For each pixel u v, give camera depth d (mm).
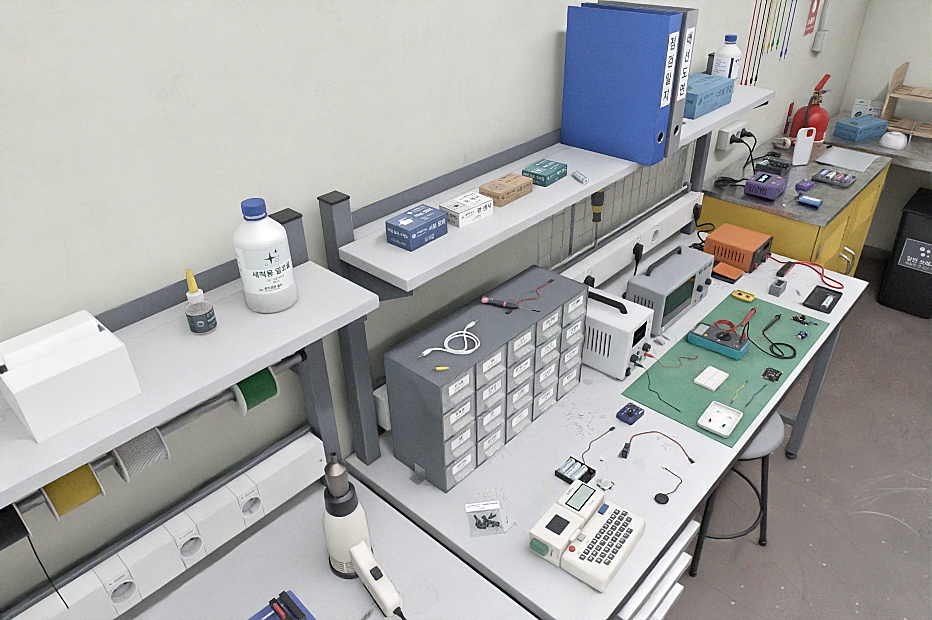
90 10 821
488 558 1252
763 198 2321
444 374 1267
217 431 1204
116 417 798
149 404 818
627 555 1228
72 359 773
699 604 1985
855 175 2492
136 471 882
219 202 1047
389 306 1432
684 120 1775
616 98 1473
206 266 1070
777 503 2305
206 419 1176
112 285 965
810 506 2290
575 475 1404
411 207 1315
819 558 2110
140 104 906
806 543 2160
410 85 1257
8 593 1008
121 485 1093
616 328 1623
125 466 863
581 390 1667
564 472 1420
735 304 1992
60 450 751
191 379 859
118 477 1084
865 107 3320
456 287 1586
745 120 2602
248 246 928
